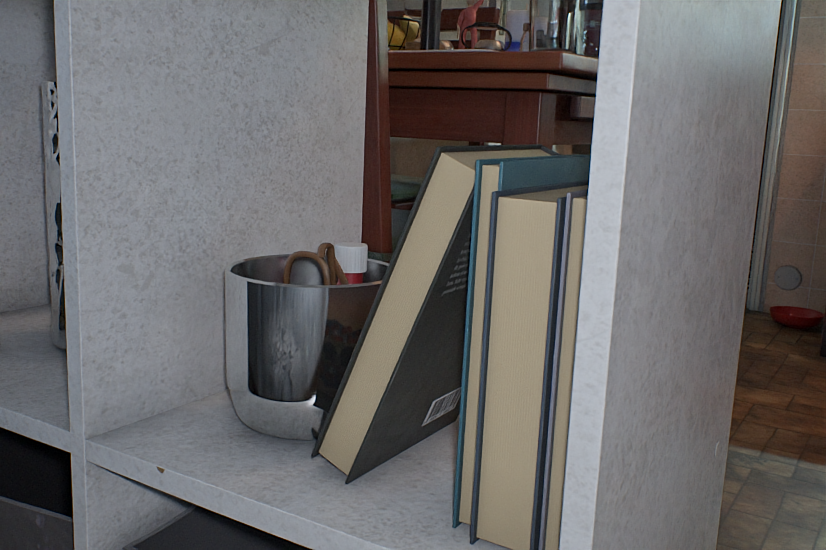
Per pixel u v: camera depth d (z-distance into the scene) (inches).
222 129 26.21
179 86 24.51
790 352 98.52
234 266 24.83
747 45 21.21
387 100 41.56
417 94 50.76
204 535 26.94
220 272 26.98
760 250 118.45
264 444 23.52
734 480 62.20
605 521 16.08
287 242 29.62
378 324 20.15
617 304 14.86
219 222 26.64
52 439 24.17
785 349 99.77
